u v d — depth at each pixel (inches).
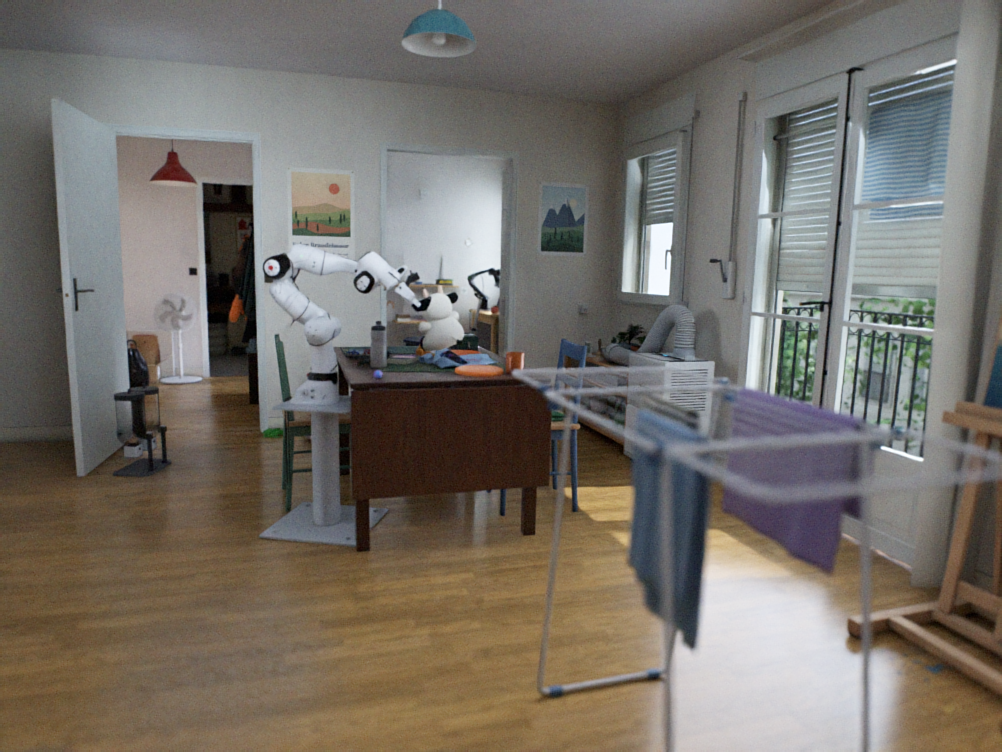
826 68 124.35
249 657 80.12
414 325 301.75
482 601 95.60
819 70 126.06
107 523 120.04
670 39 146.38
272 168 179.94
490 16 135.80
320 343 114.32
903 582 103.58
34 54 159.90
